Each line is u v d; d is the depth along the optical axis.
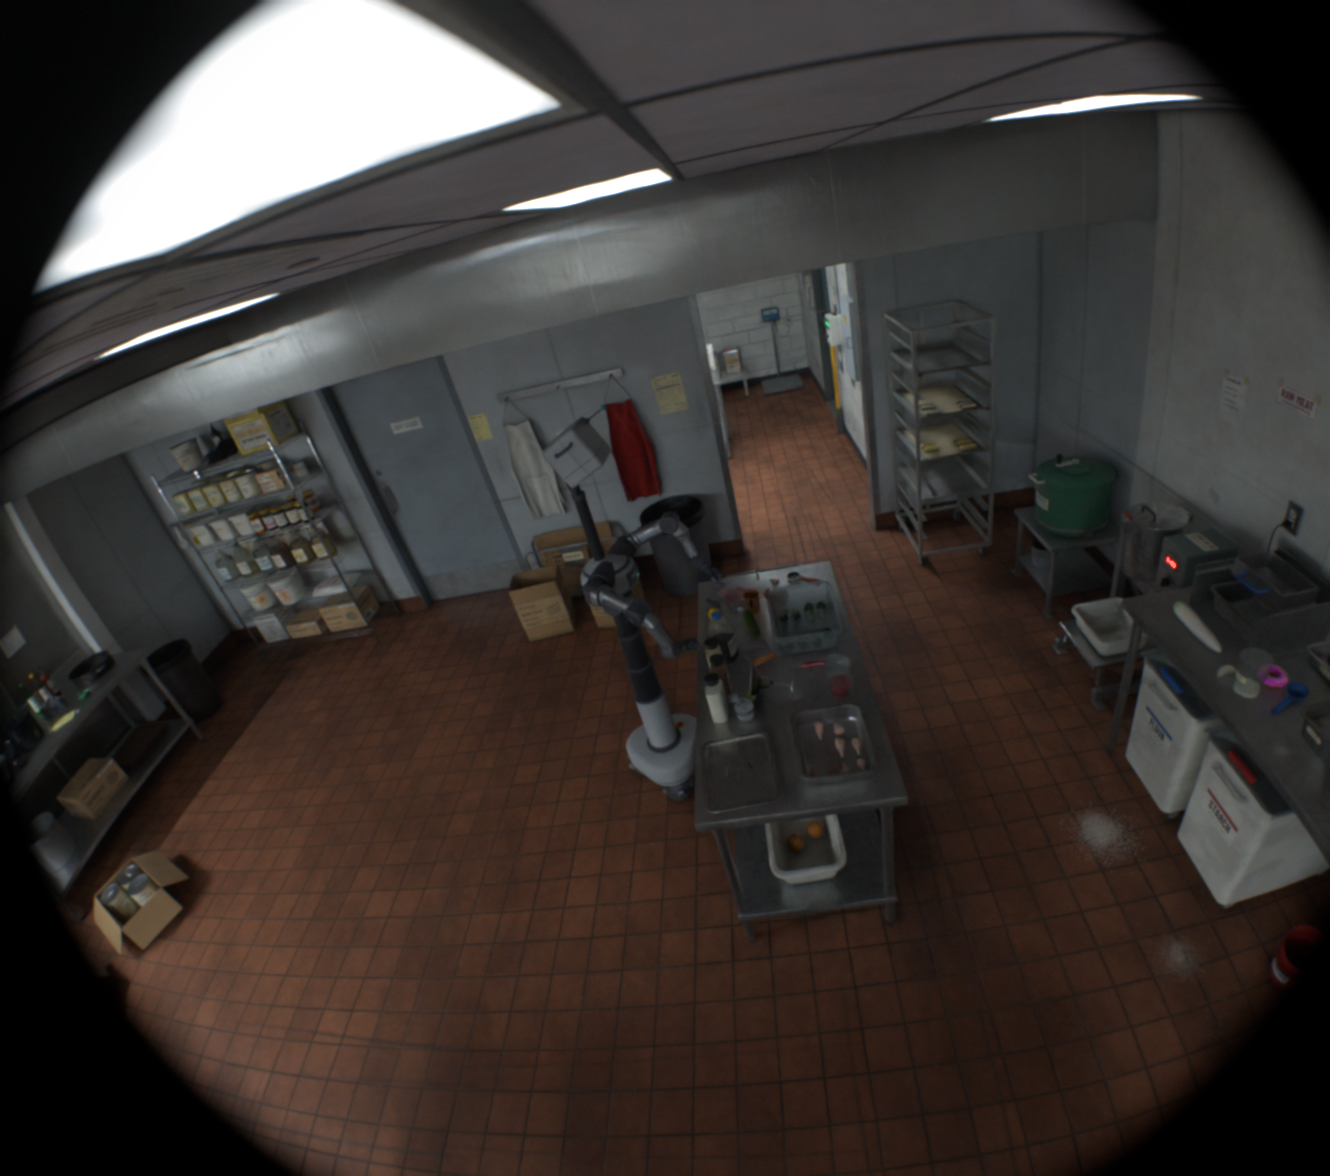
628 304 3.062
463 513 5.245
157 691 4.863
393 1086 2.252
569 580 5.322
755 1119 1.980
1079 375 3.889
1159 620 2.360
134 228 0.473
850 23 0.453
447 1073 2.279
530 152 0.807
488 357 4.456
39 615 3.881
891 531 5.102
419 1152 2.018
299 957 2.833
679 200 2.812
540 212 2.509
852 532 5.218
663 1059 2.213
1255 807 1.851
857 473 6.165
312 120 0.390
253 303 2.927
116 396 3.270
